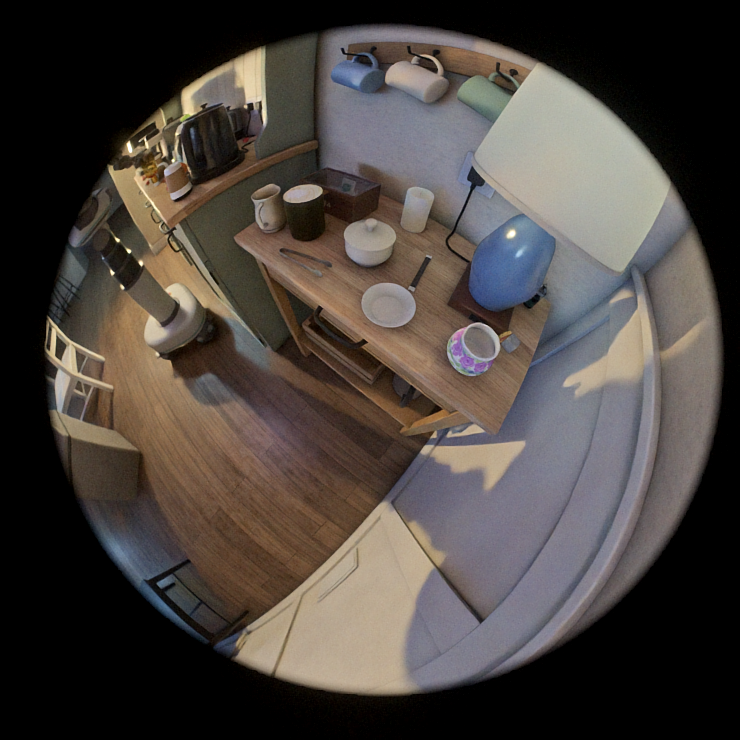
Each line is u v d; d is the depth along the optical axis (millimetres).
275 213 403
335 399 1109
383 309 399
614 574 61
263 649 245
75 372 495
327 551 834
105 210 230
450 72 173
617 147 53
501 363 394
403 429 1014
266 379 1100
